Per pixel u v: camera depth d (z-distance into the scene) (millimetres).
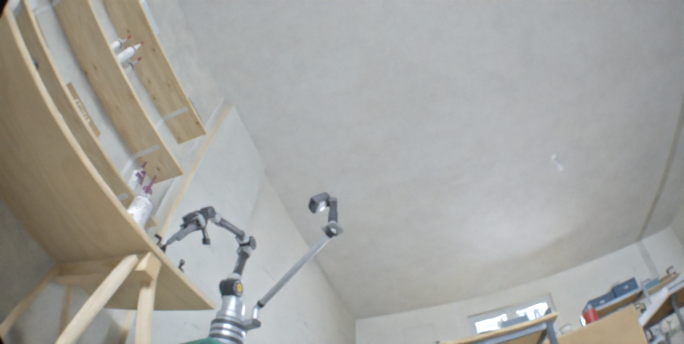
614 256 3668
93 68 1067
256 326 1084
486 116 2449
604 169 2758
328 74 2264
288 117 2479
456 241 3377
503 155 2680
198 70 2063
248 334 1940
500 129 2519
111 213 612
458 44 2098
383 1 1931
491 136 2563
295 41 2107
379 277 3771
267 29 2046
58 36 904
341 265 3621
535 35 2000
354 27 2048
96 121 1143
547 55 2087
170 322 1272
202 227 1090
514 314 3802
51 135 477
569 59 2084
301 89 2335
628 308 1662
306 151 2675
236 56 2159
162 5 1691
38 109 436
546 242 3454
